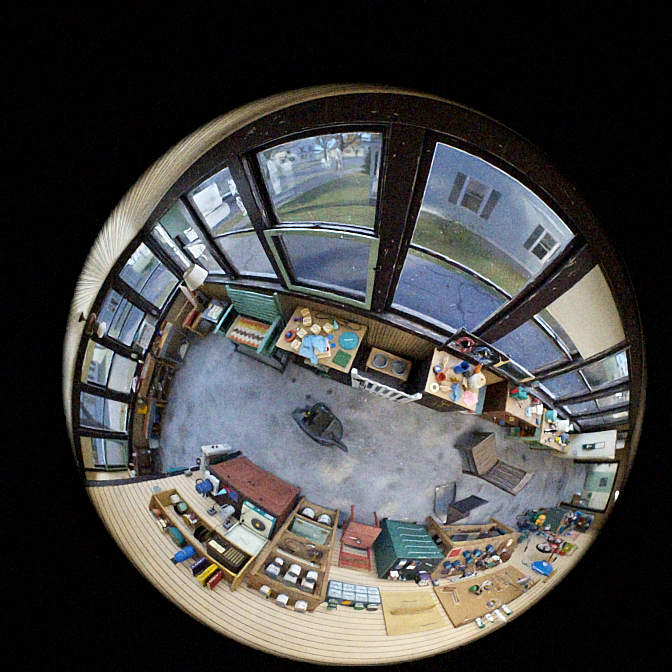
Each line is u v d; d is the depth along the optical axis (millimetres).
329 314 1908
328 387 2273
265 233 873
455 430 2114
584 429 952
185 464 1852
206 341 2479
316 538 1287
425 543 1173
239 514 1103
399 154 242
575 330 418
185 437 1996
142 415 1539
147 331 1405
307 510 1661
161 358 1993
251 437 2079
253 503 1160
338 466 2011
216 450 1596
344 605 426
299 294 1586
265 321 2544
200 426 2074
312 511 1691
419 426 2141
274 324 1802
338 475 1979
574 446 1130
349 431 2130
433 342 1579
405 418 2170
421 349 1850
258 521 1023
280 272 1376
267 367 2342
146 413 1584
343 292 1407
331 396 2243
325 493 1907
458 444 2059
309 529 1322
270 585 381
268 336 1758
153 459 1720
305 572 665
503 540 822
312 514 1636
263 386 2270
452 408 1662
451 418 2158
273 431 2113
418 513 1802
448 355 1524
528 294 589
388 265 962
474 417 2153
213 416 2132
